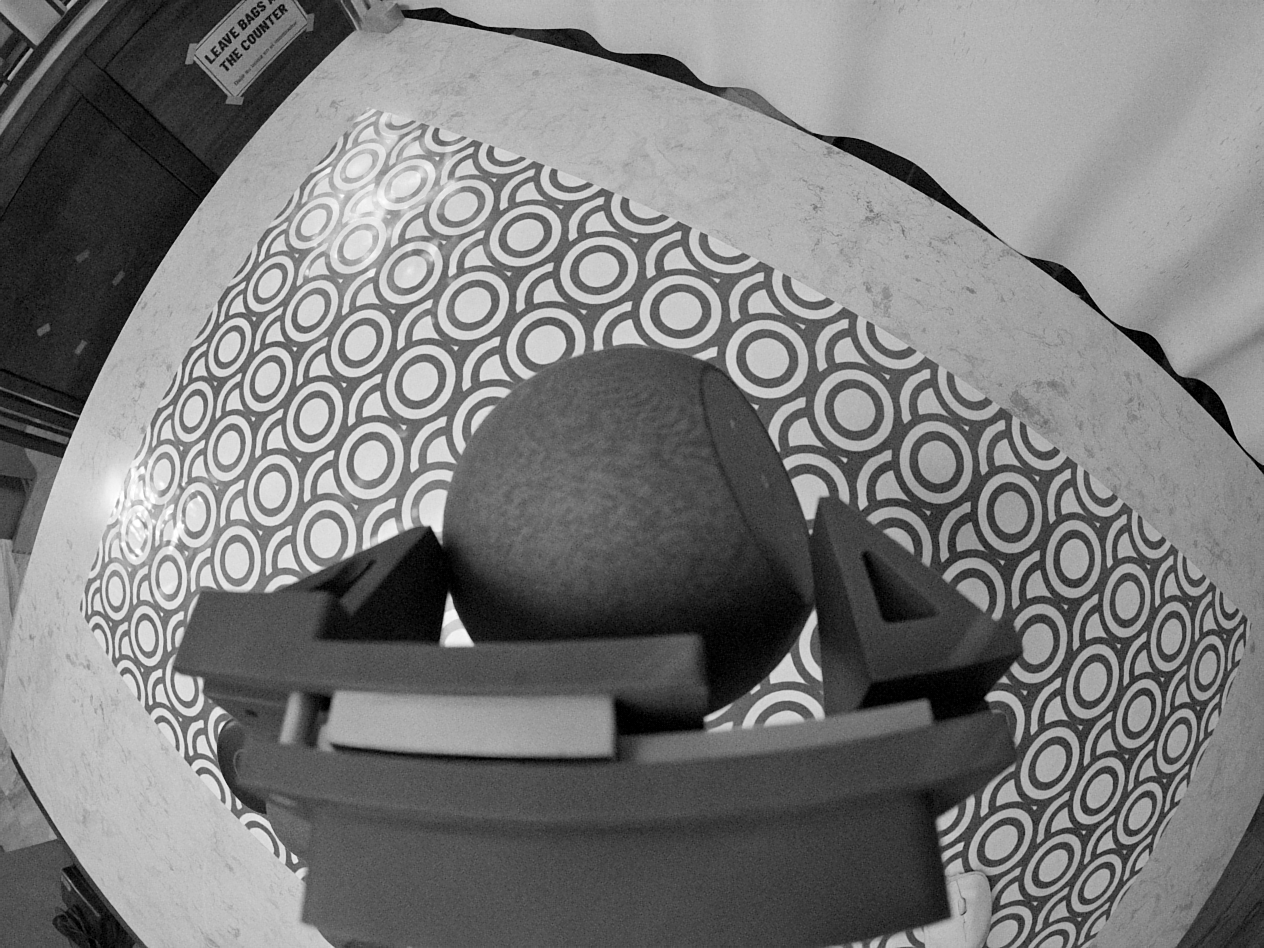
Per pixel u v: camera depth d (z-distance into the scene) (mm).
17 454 1145
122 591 503
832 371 466
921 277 474
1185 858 331
